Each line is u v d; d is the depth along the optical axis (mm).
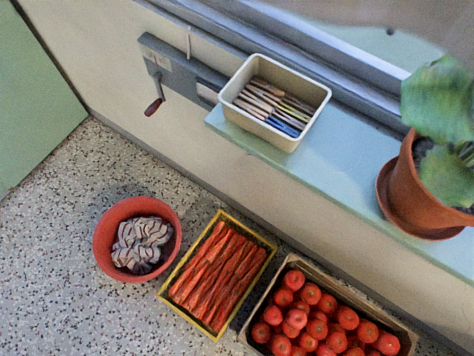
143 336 1411
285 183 1059
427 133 281
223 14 709
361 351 1070
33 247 1554
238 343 1402
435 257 539
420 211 477
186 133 1218
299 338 1140
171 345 1398
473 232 555
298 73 606
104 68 1188
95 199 1647
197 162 1403
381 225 559
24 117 1438
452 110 294
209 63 784
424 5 115
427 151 361
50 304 1458
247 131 629
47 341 1402
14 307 1453
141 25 827
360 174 595
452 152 367
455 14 111
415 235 533
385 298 1365
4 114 1352
